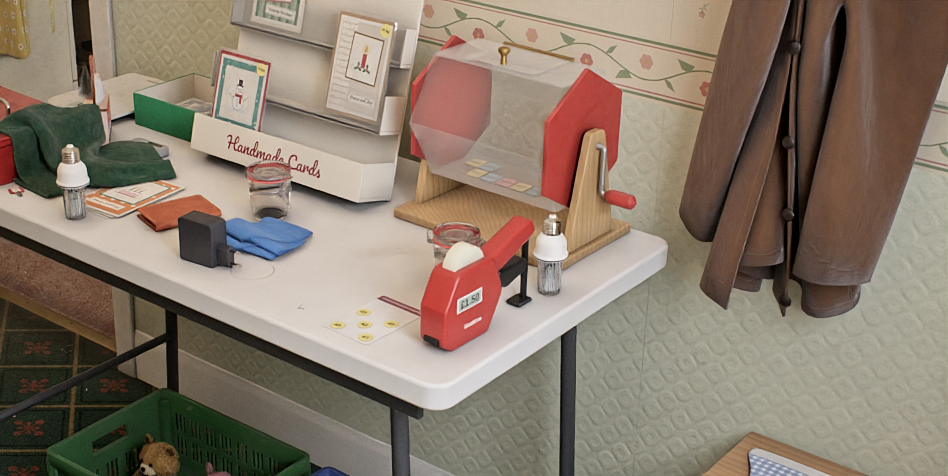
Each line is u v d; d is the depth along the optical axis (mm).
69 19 4099
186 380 3089
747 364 2185
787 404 2162
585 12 2173
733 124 1873
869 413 2079
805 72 1800
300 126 2351
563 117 1988
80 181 2133
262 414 2960
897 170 1867
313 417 2863
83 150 2289
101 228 2135
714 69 1957
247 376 2963
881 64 1831
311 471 2878
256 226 2114
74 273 3683
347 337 1841
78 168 2128
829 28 1778
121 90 2671
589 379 2390
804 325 2102
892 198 1872
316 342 1838
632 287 2075
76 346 3328
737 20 1871
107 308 3508
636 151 2193
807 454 2133
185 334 3052
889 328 2018
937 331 1974
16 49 3821
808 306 1986
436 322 1791
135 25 2843
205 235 2001
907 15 1798
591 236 2097
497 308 1928
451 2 2329
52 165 2289
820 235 1847
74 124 2346
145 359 3160
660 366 2290
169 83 2597
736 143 1890
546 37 2232
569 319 1943
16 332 3383
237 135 2326
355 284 1984
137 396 3128
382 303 1931
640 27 2121
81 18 5234
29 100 2429
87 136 2364
